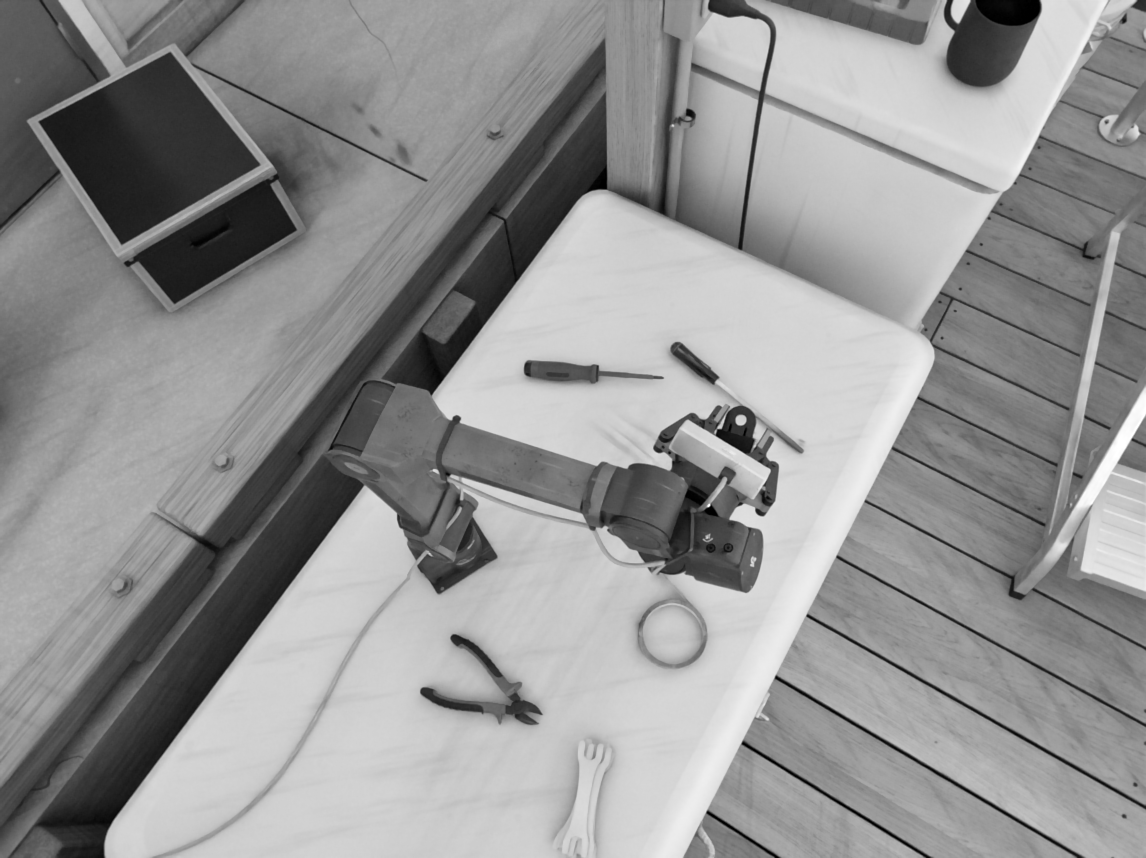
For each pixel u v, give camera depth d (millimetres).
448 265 2122
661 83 1243
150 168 1962
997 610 1748
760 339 1302
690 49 1199
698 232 1412
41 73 2097
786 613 1139
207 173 1951
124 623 1636
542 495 739
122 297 2110
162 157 1974
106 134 2006
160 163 1967
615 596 1151
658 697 1095
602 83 2346
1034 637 1724
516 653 1125
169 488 1747
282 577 2047
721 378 1277
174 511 1723
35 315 2096
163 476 1917
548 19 2449
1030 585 1711
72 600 1809
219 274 2094
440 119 2311
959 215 1253
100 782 1775
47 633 1636
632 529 709
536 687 1107
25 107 2103
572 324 1326
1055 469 1866
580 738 1079
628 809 1044
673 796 1048
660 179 1460
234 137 1992
